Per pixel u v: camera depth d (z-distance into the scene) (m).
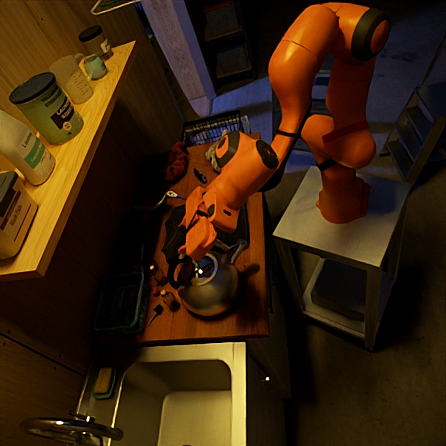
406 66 3.045
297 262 2.174
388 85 2.961
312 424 1.619
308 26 0.739
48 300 1.022
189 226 0.824
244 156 0.721
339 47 0.814
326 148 1.050
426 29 3.296
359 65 0.888
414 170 2.087
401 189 1.288
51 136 0.958
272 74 0.786
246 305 1.108
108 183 1.429
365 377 1.672
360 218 1.265
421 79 2.879
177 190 1.562
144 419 1.178
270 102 3.343
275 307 1.556
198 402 1.264
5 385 0.848
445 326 1.702
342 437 1.554
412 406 1.546
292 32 0.755
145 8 3.146
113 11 1.706
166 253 1.326
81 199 1.243
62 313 1.068
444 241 1.968
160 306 1.176
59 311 1.057
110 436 0.763
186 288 1.053
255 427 1.047
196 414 1.240
